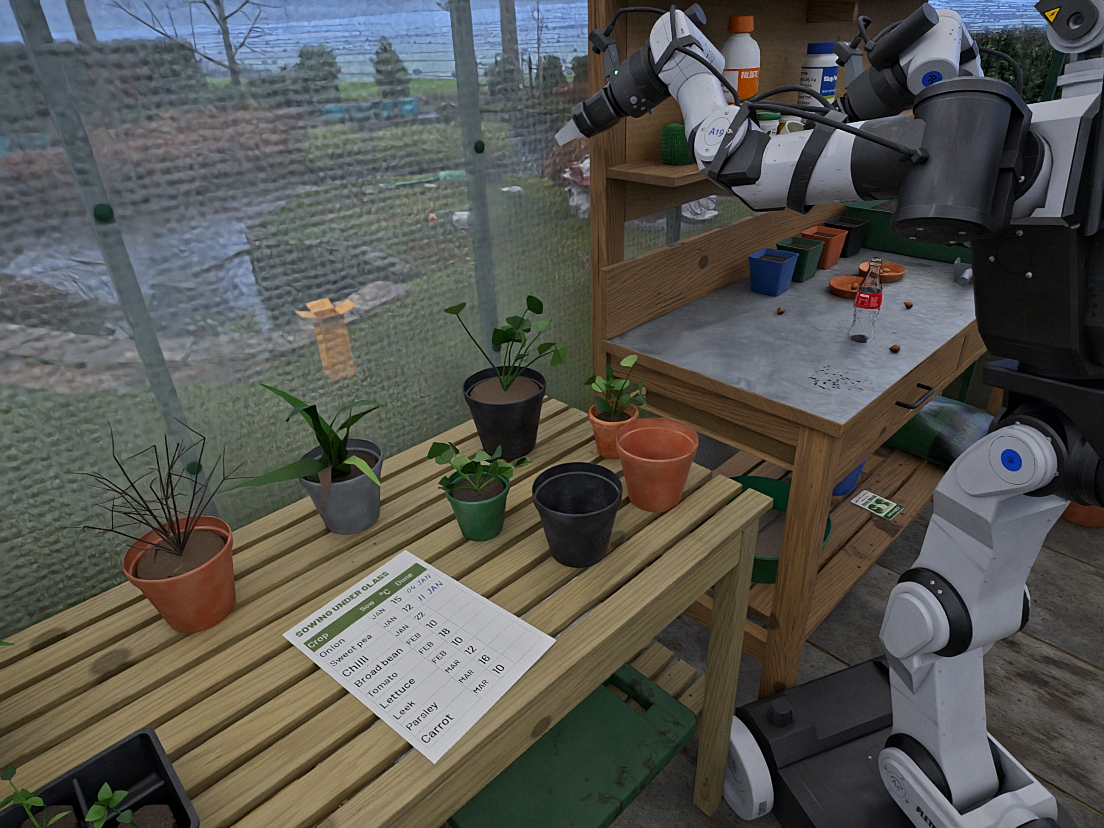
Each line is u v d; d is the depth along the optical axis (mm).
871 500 1937
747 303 1672
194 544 922
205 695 840
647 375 1502
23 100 16364
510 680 828
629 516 1096
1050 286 773
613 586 970
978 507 965
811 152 805
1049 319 790
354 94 19942
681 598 1006
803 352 1416
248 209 9020
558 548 981
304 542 1081
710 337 1502
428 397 3200
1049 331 795
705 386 1352
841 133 790
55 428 3048
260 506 2505
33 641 915
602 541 976
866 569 1712
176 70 19421
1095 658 1777
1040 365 861
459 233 5716
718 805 1476
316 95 15137
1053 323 787
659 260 1545
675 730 1272
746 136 877
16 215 9151
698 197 1604
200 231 8076
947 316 1552
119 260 927
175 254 7116
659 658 1467
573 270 4749
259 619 933
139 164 10109
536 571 994
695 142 924
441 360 3518
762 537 1818
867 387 1273
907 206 727
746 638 1582
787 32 1634
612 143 1349
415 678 836
